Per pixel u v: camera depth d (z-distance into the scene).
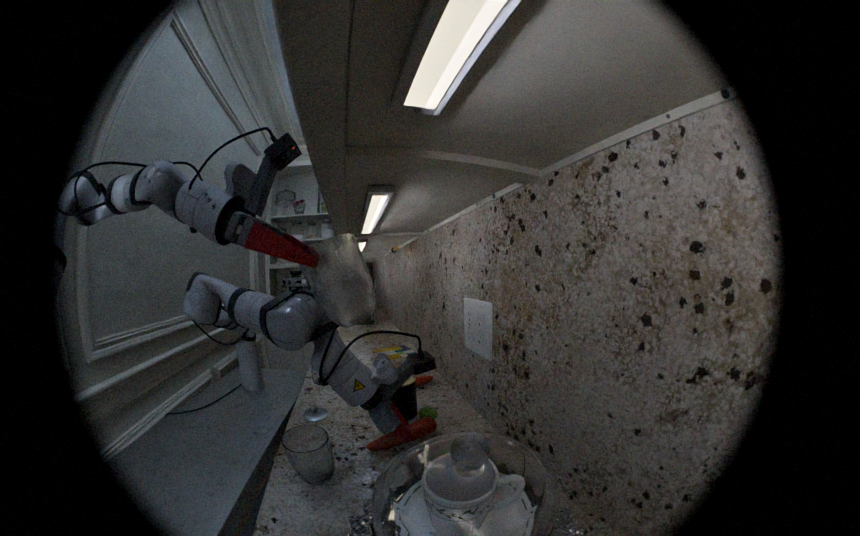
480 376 0.517
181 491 0.188
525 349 0.368
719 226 0.085
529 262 0.357
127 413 0.322
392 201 0.471
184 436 0.356
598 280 0.231
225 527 0.168
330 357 0.347
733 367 0.065
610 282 0.214
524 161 0.282
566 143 0.218
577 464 0.219
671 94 0.083
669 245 0.139
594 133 0.183
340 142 0.171
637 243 0.176
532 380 0.345
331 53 0.078
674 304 0.135
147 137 0.460
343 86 0.105
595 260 0.234
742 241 0.065
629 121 0.143
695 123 0.082
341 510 0.232
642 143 0.146
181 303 0.845
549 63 0.107
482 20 0.072
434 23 0.077
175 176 0.218
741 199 0.060
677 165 0.115
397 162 0.268
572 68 0.105
